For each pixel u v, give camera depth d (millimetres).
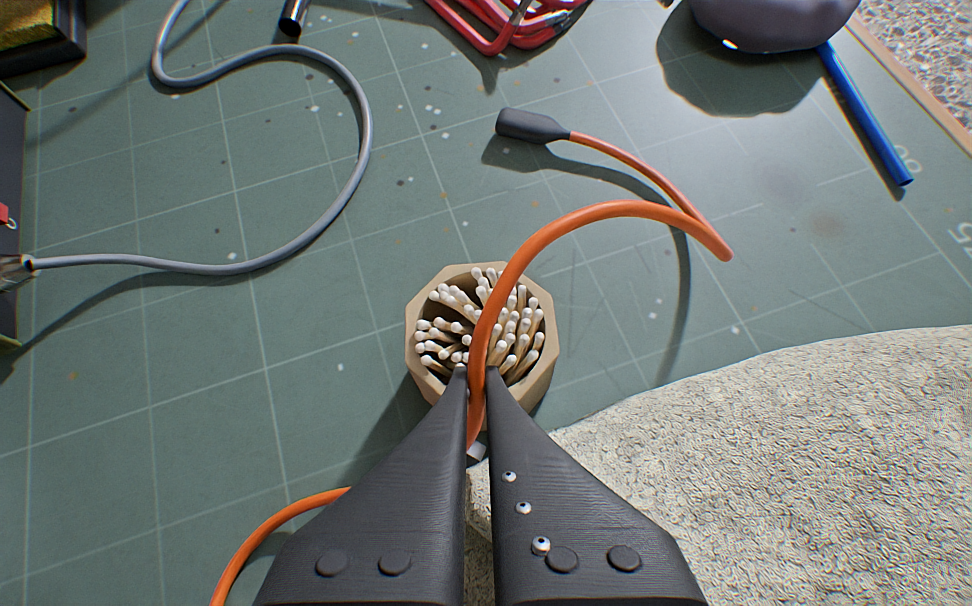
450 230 239
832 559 131
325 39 296
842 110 256
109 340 224
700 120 258
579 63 279
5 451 206
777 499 137
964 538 130
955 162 240
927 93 258
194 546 188
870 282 218
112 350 222
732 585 128
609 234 234
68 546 191
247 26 304
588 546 72
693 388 162
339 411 206
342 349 217
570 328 216
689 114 260
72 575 186
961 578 128
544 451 97
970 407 144
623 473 143
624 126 259
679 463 144
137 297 233
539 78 276
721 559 131
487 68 280
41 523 194
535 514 79
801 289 218
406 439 103
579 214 135
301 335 221
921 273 218
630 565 68
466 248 235
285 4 291
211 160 263
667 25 287
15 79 296
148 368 218
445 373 186
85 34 304
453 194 247
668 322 215
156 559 187
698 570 128
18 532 193
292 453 200
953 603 127
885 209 232
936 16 1516
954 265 219
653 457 146
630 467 144
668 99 265
